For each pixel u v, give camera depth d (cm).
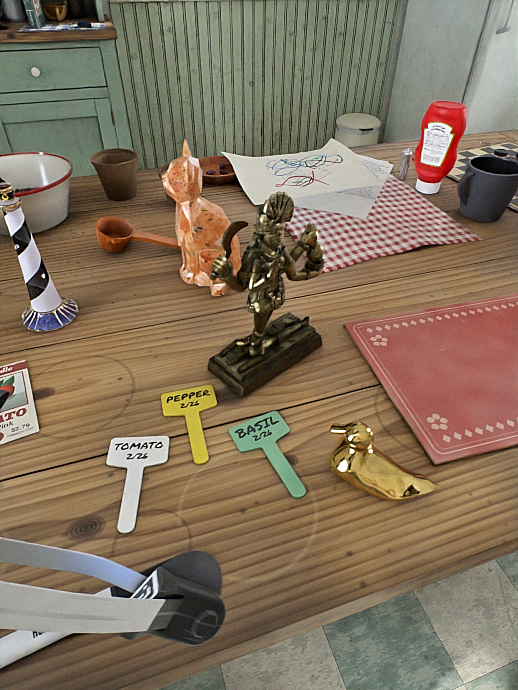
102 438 44.4
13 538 36.9
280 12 226.4
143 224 77.7
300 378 50.8
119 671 30.3
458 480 41.3
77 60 174.3
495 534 37.6
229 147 261.0
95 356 53.1
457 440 44.0
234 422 46.1
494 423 45.6
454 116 78.3
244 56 233.8
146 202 84.2
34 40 164.5
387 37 250.2
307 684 91.2
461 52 211.7
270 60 238.8
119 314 59.1
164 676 30.8
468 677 92.4
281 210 40.9
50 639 30.6
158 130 243.2
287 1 224.5
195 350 54.0
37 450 43.3
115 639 31.7
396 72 258.8
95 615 15.3
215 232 59.8
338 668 93.3
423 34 232.6
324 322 58.3
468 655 95.2
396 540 37.1
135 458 42.4
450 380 50.1
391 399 48.3
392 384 49.5
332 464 40.5
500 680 92.1
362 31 244.2
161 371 51.4
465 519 38.6
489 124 223.3
